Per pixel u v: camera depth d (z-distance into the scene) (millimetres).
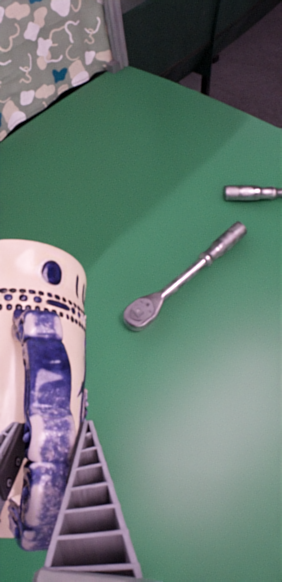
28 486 116
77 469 100
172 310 493
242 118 626
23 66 701
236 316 457
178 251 534
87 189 649
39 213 654
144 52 951
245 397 402
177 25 950
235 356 432
